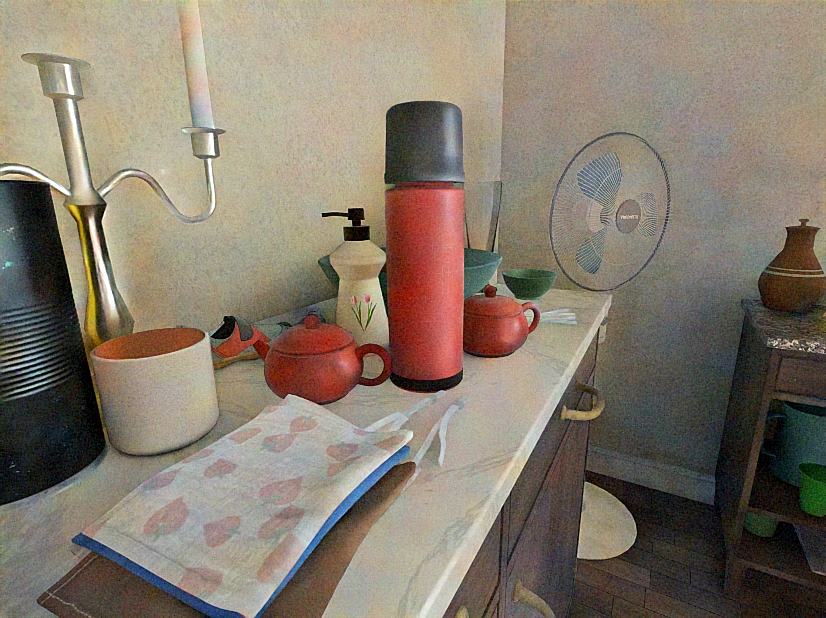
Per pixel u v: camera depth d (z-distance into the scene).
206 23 0.573
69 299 0.290
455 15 1.170
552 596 0.688
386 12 0.906
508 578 0.403
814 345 0.918
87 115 0.470
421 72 1.053
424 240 0.377
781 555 1.107
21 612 0.199
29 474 0.268
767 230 1.253
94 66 0.470
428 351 0.403
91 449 0.304
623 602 1.136
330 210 0.826
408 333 0.402
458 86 1.234
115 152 0.497
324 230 0.818
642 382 1.523
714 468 1.467
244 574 0.200
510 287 0.783
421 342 0.401
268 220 0.700
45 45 0.432
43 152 0.440
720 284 1.341
